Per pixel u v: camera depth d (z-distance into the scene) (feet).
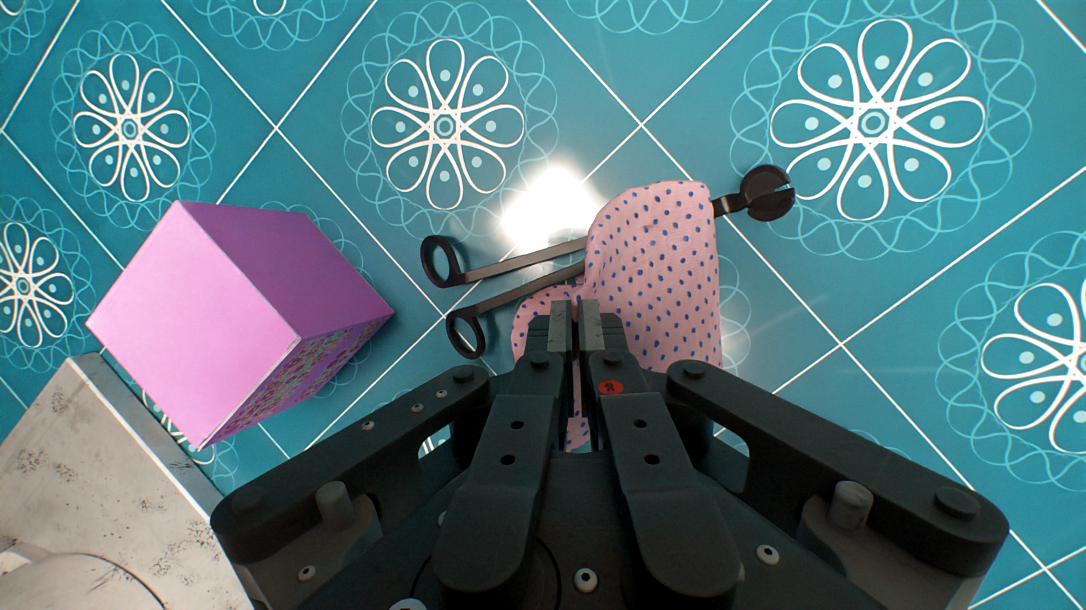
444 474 0.349
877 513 0.234
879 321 0.686
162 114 0.865
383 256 0.822
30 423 0.967
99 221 0.929
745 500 0.308
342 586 0.208
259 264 0.633
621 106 0.710
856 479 0.240
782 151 0.677
